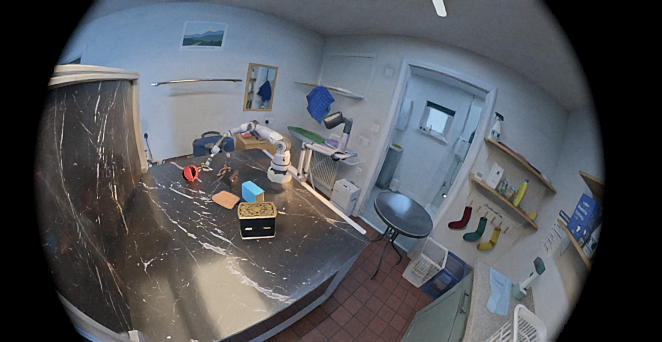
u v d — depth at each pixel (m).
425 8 0.576
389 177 3.093
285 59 1.747
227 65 1.336
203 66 1.161
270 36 1.436
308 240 0.636
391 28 1.114
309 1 0.928
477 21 0.368
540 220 0.434
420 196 2.869
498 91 0.697
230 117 1.694
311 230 0.688
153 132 1.087
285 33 1.520
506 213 0.821
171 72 0.947
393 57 1.350
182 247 0.431
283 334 0.821
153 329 0.148
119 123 0.337
